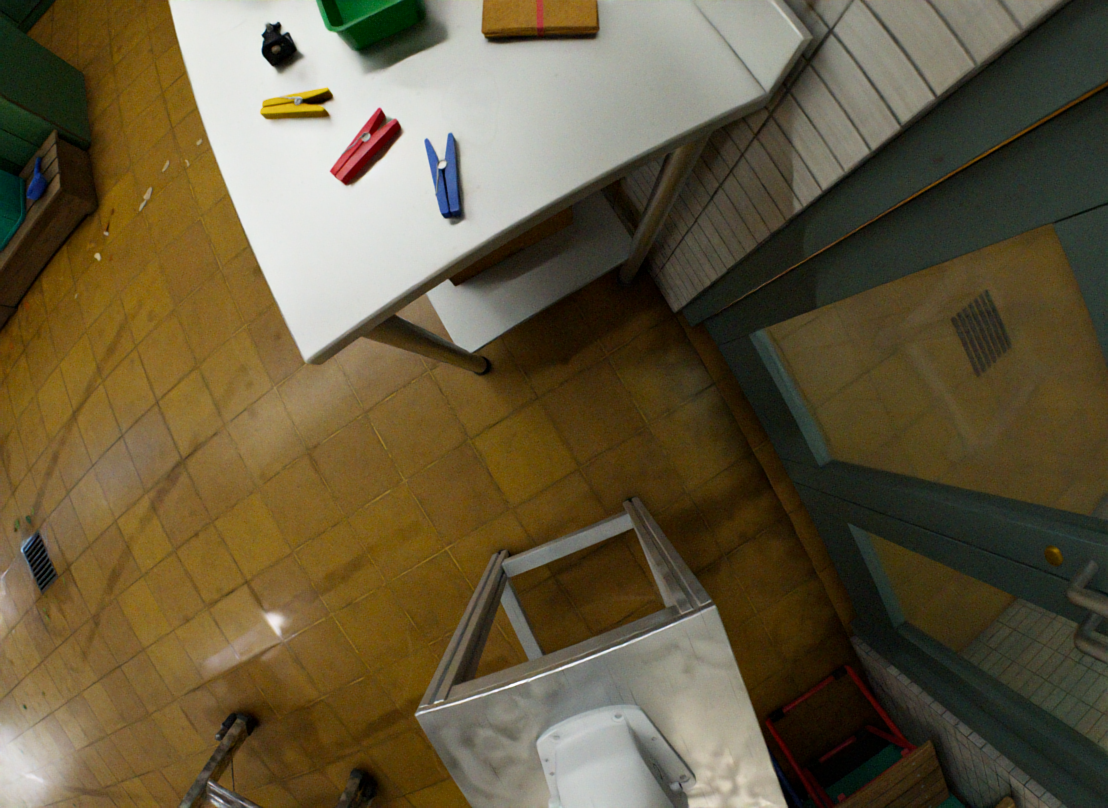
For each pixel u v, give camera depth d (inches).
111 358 49.12
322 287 16.31
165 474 49.48
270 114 15.80
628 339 50.44
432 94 16.31
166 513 49.53
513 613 45.02
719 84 16.52
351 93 16.24
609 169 16.48
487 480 50.30
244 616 49.87
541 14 15.76
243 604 49.86
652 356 50.50
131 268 49.05
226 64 16.07
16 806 48.59
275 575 49.92
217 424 49.59
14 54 30.22
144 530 49.46
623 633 23.21
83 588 49.25
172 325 49.32
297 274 16.29
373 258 16.34
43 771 48.97
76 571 49.20
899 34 10.79
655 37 16.45
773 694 51.22
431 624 50.34
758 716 51.22
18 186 38.34
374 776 50.38
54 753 49.09
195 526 49.64
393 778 50.43
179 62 48.74
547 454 50.40
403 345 24.89
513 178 16.41
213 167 49.18
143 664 49.57
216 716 49.88
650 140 16.49
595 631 50.70
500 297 41.44
